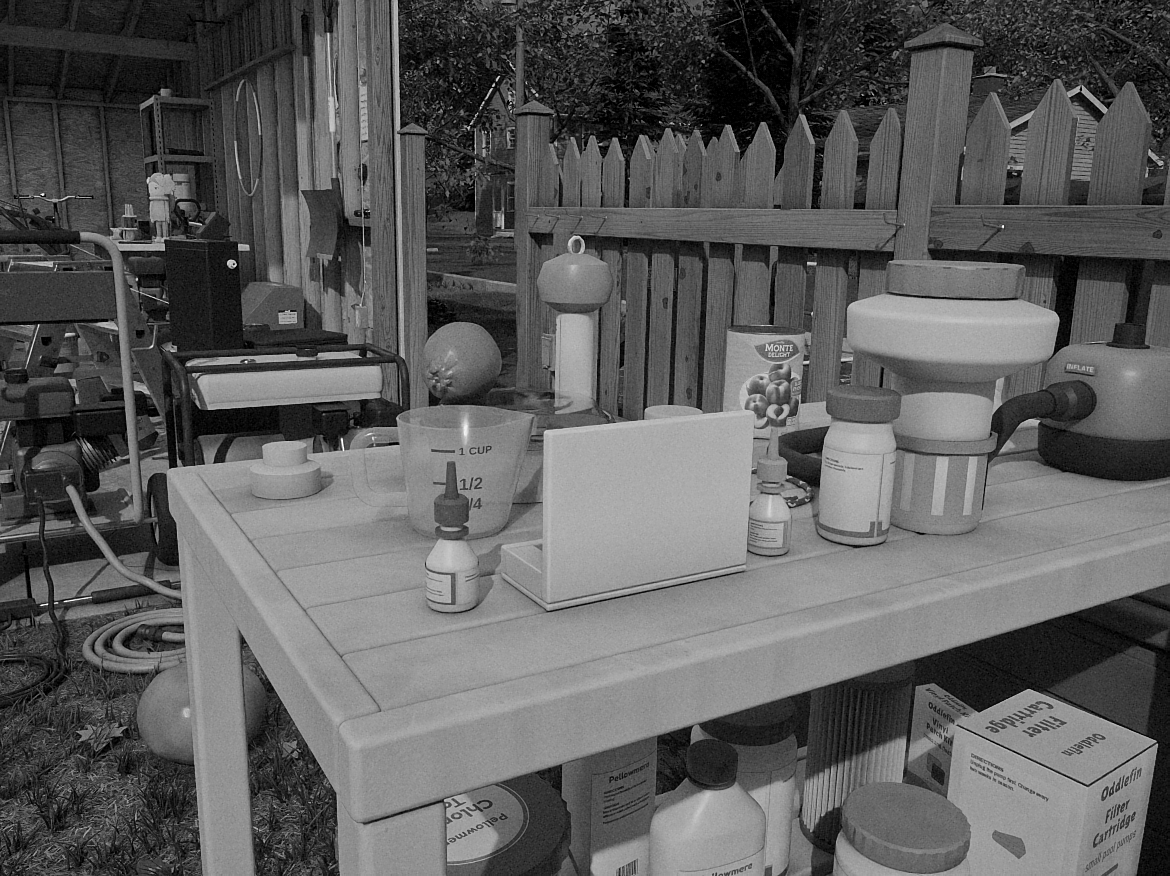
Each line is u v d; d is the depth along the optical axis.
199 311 3.891
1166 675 1.056
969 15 37.370
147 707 1.711
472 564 0.523
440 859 0.433
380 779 0.404
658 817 0.796
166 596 2.449
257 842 1.539
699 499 0.565
